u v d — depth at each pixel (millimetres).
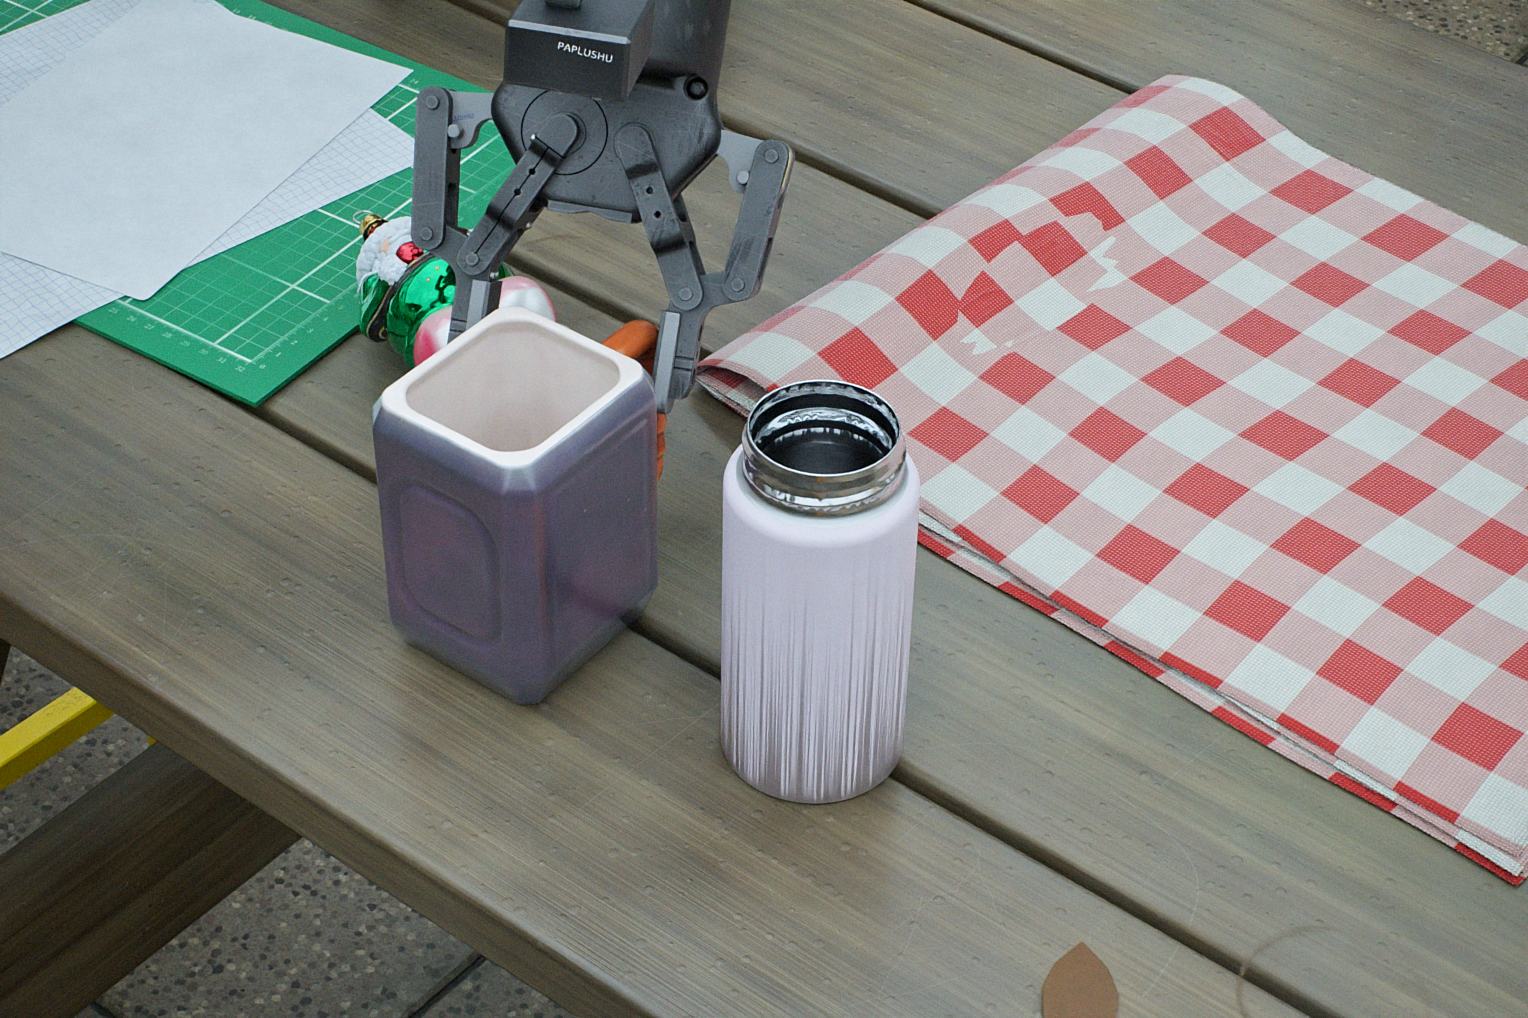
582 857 999
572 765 1033
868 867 998
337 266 1252
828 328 1190
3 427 1171
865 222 1289
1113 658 1080
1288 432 1174
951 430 1171
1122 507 1136
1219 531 1127
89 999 1479
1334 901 990
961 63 1390
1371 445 1169
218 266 1251
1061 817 1018
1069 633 1090
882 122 1350
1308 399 1191
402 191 1296
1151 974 964
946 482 1145
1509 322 1233
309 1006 1900
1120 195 1280
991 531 1123
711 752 1039
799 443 981
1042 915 983
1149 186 1290
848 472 998
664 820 1013
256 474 1151
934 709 1058
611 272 1258
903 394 1183
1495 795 1021
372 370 1204
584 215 1290
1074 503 1137
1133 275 1254
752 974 961
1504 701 1056
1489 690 1061
